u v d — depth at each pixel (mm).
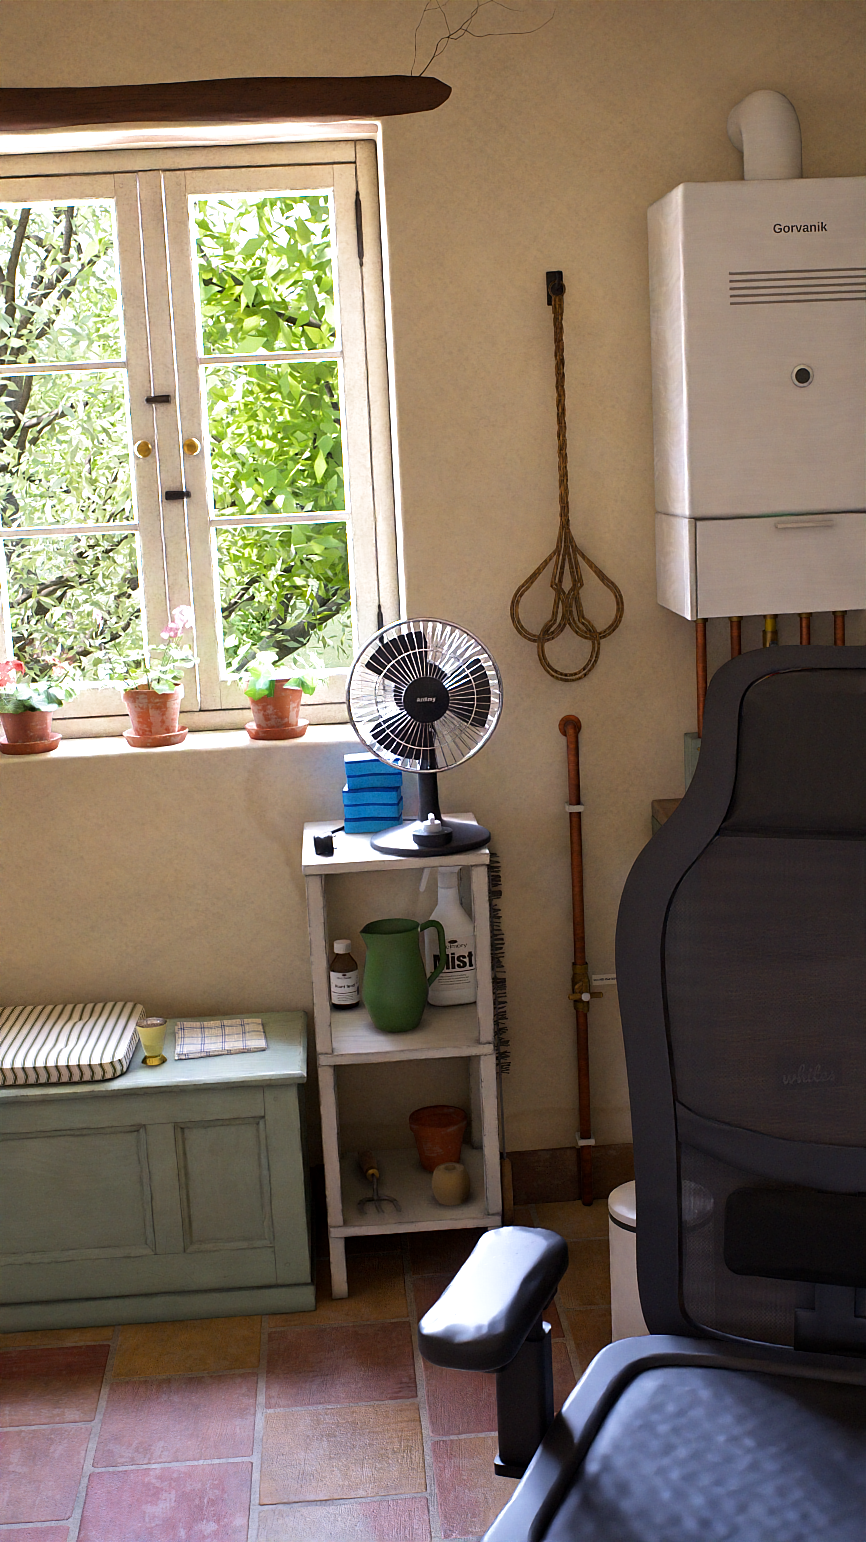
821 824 1984
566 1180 3481
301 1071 3012
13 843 3294
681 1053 2072
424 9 3075
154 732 3316
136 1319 3075
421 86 3093
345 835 3180
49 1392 2864
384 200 3134
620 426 3231
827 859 2012
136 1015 3234
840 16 3125
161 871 3323
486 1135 3097
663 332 3072
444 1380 2849
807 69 3138
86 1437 2728
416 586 3258
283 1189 3058
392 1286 3175
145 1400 2829
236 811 3312
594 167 3144
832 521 2973
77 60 3050
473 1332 1683
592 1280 3161
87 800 3288
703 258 2891
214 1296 3077
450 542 3248
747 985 2047
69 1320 3067
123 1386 2874
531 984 3414
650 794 3361
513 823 3353
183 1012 3376
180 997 3370
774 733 1990
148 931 3342
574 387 3212
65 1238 3056
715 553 2981
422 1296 3132
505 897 3379
